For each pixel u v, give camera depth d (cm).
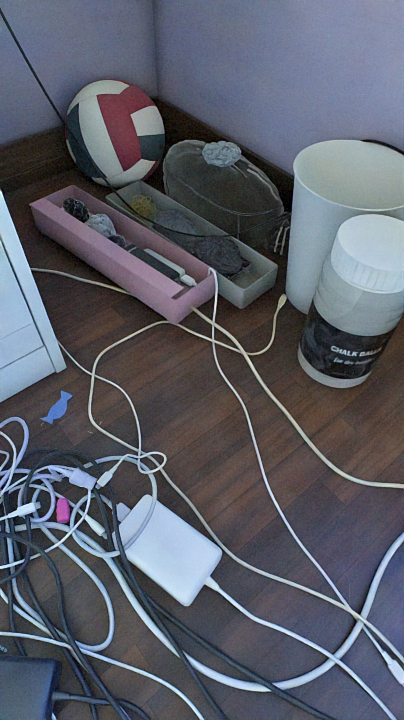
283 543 55.7
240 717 45.2
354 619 50.8
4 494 57.0
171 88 104.2
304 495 59.5
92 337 75.1
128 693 46.2
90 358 72.4
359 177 72.3
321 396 69.1
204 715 45.2
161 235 84.6
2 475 58.5
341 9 65.5
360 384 70.6
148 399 68.0
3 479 57.4
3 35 81.5
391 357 74.1
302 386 70.1
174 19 92.4
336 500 59.2
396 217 60.8
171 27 94.2
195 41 91.0
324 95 74.8
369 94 68.8
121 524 53.8
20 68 86.7
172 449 63.1
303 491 59.8
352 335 60.0
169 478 60.5
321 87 74.5
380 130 70.3
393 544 55.4
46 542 55.0
